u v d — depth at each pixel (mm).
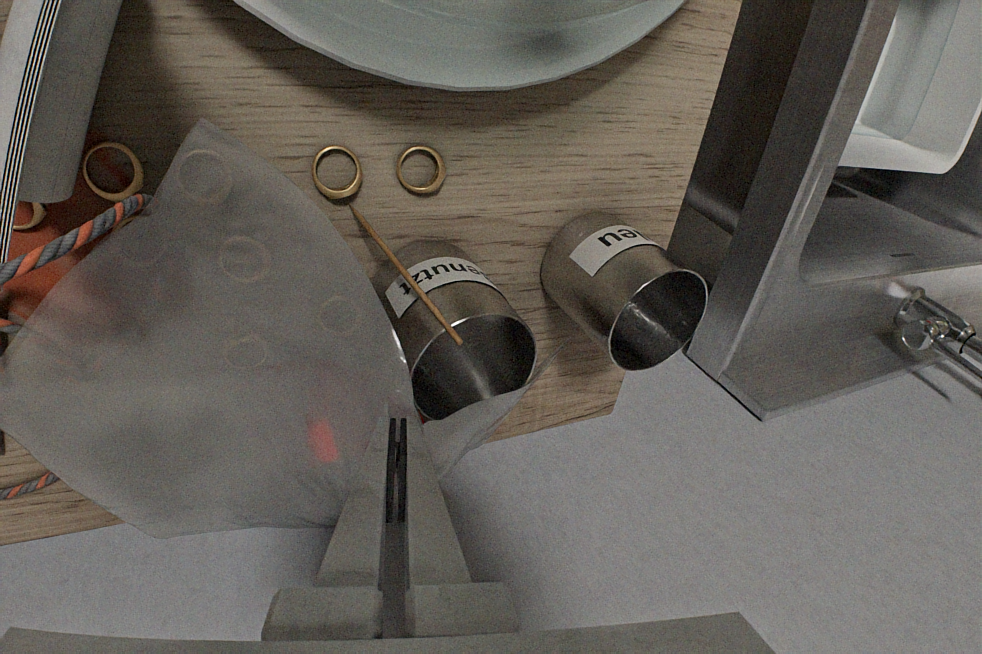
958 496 437
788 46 444
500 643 71
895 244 655
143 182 184
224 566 307
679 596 333
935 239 711
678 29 239
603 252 250
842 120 394
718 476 425
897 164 651
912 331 569
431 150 220
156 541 311
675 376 531
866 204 779
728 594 337
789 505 408
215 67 174
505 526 360
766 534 382
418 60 187
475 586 88
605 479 407
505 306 212
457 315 199
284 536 330
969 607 341
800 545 377
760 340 518
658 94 255
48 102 136
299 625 76
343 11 177
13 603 260
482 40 202
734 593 338
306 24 163
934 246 683
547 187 258
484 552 342
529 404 344
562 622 310
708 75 260
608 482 405
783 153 427
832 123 389
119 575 289
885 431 503
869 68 376
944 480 453
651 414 478
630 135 261
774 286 477
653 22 208
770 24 457
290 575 309
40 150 141
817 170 412
